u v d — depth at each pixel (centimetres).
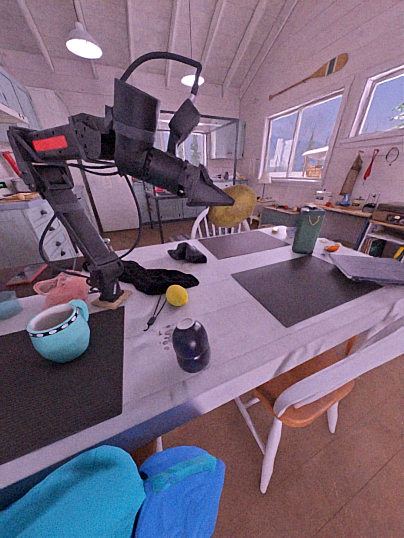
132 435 29.4
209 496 25.5
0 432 27.7
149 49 297.7
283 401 40.1
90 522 14.8
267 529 61.5
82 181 313.6
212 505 26.0
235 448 79.6
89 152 28.5
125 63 311.8
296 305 52.4
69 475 17.6
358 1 199.3
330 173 263.6
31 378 34.9
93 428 28.1
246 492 68.6
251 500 67.0
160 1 245.1
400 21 174.8
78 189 280.1
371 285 60.9
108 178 322.1
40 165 40.8
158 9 252.5
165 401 31.2
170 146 28.6
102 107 330.6
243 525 62.3
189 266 75.3
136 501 16.9
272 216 334.8
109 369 36.3
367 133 222.5
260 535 60.5
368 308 51.1
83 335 37.7
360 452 77.7
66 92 305.6
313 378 33.2
